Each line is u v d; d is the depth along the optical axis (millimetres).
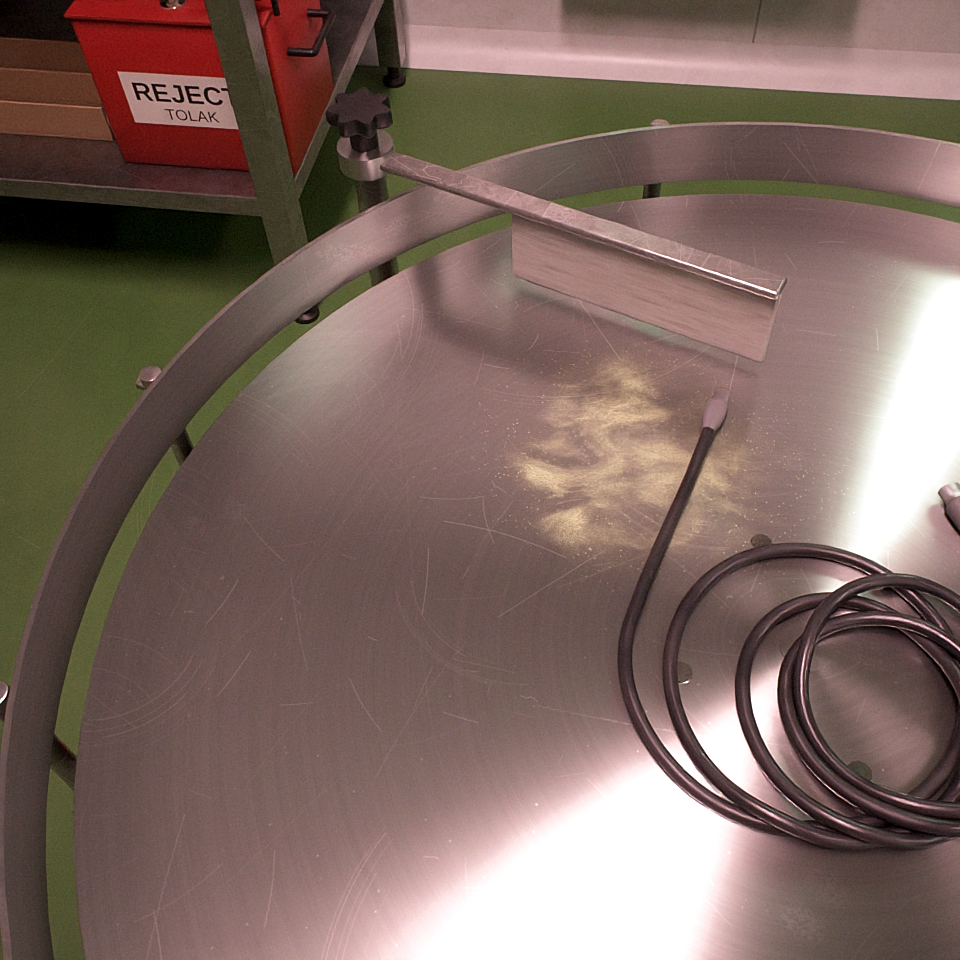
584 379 571
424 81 1805
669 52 1775
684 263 535
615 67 1793
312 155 1347
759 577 489
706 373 570
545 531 510
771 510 512
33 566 1216
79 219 1609
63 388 1390
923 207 1547
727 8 1703
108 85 1233
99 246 1568
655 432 546
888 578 471
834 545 499
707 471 529
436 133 1710
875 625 465
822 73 1747
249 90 1147
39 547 1232
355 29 1505
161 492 1276
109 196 1312
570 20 1766
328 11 1261
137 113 1259
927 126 1669
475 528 513
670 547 502
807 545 491
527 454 540
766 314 538
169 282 1512
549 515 516
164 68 1200
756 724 440
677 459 534
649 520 512
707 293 548
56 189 1317
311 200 1615
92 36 1182
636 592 480
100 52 1197
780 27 1714
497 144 1685
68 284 1518
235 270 1522
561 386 568
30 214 1622
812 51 1735
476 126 1718
